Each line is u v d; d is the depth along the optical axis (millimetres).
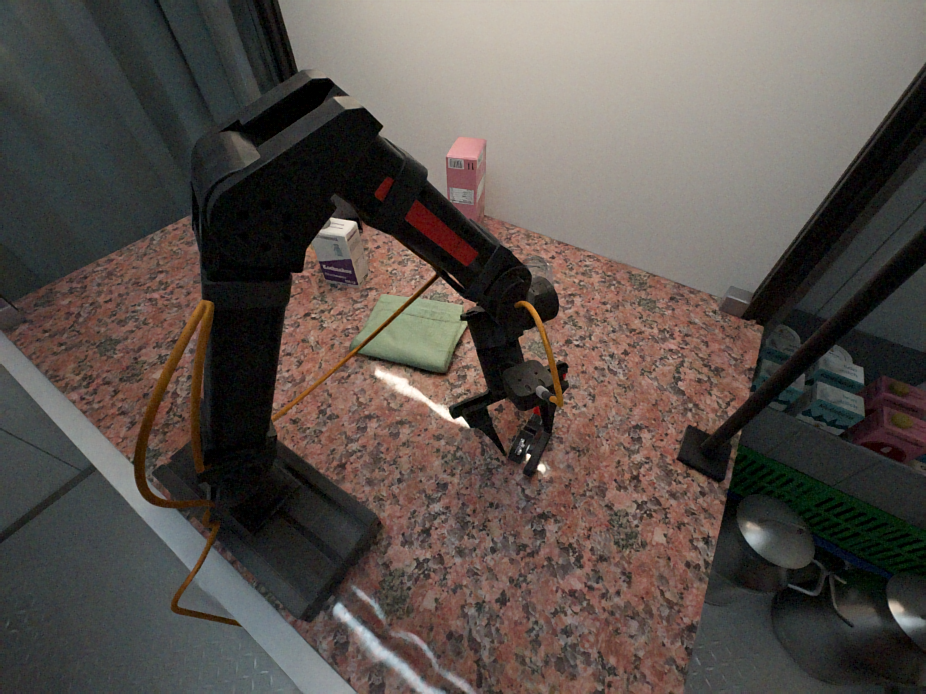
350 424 576
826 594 911
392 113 906
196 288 774
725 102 563
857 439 877
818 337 354
